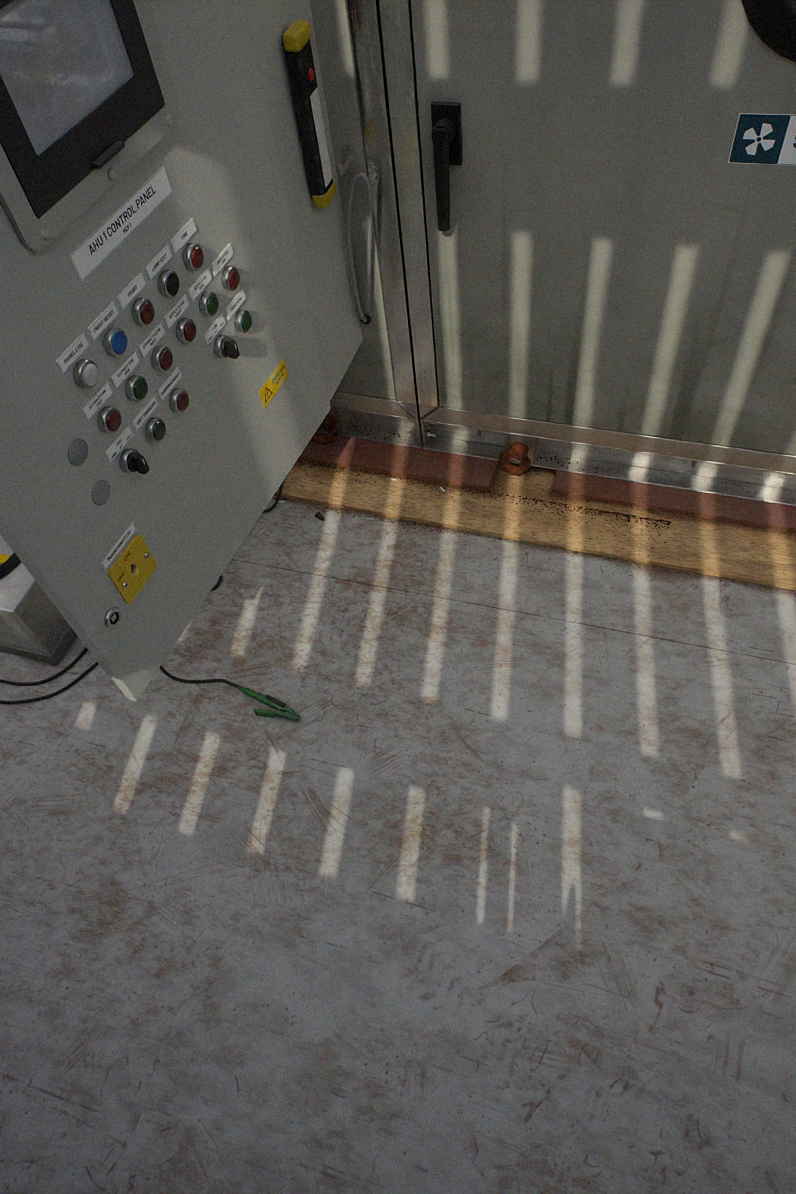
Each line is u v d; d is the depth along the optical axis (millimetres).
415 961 1154
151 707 1436
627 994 1105
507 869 1214
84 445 883
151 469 1004
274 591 1558
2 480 799
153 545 1048
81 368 842
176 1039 1128
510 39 1062
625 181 1154
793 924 1136
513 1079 1062
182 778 1351
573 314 1343
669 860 1200
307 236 1224
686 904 1163
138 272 895
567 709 1355
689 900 1166
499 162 1187
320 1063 1094
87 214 810
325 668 1447
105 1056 1125
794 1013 1076
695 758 1285
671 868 1193
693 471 1577
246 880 1243
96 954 1204
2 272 739
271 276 1135
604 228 1215
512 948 1151
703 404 1403
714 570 1471
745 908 1153
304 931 1192
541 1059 1072
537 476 1646
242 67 967
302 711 1402
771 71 1005
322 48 1143
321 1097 1072
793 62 991
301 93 1086
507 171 1193
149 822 1313
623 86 1064
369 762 1335
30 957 1211
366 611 1510
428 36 1088
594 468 1620
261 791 1324
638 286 1270
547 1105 1043
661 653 1399
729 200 1132
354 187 1261
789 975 1101
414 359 1522
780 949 1120
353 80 1163
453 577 1536
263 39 1013
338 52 1140
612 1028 1084
